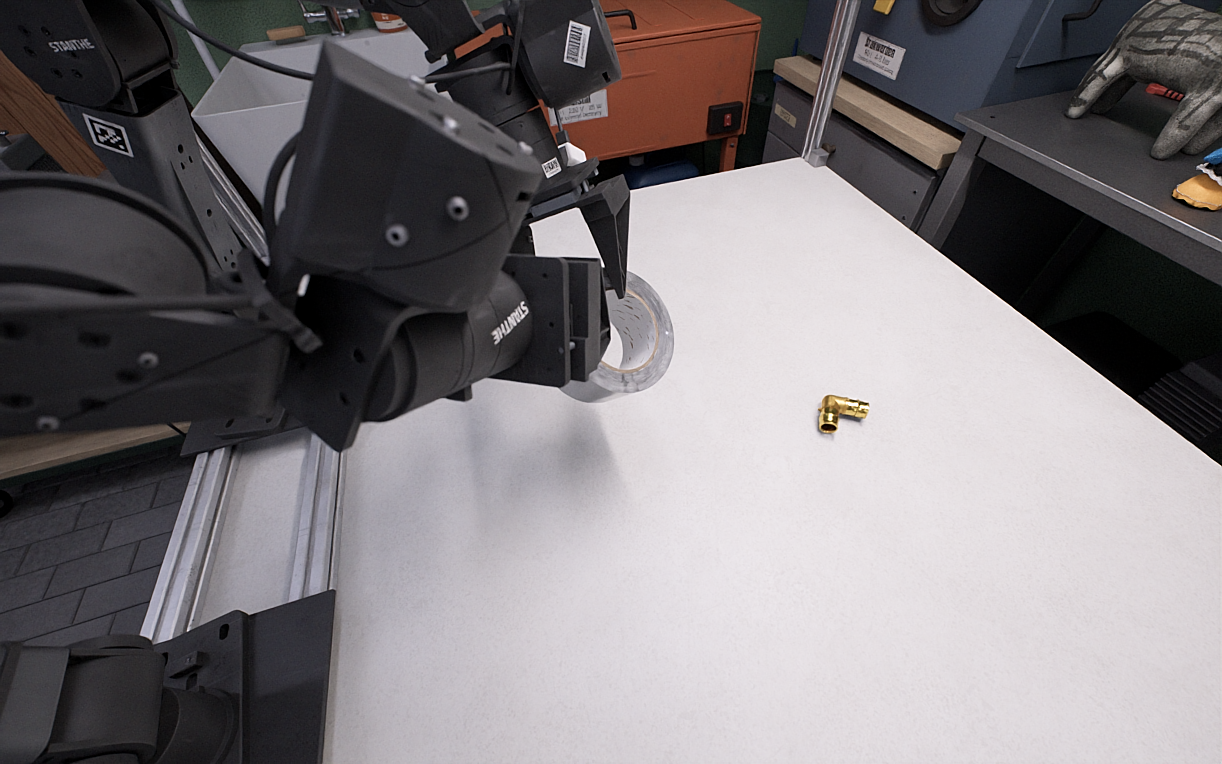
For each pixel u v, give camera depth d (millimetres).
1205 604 439
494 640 444
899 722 392
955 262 1155
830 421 559
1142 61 675
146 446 1327
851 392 616
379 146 136
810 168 1009
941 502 514
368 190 142
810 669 418
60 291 119
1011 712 393
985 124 778
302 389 193
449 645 442
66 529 1343
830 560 479
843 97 1082
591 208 381
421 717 407
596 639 441
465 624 454
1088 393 600
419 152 140
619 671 423
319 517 499
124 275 130
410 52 1404
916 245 817
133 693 287
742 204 927
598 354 297
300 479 565
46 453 1281
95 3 319
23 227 124
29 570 1270
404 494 546
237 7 1310
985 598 450
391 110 132
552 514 523
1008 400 598
